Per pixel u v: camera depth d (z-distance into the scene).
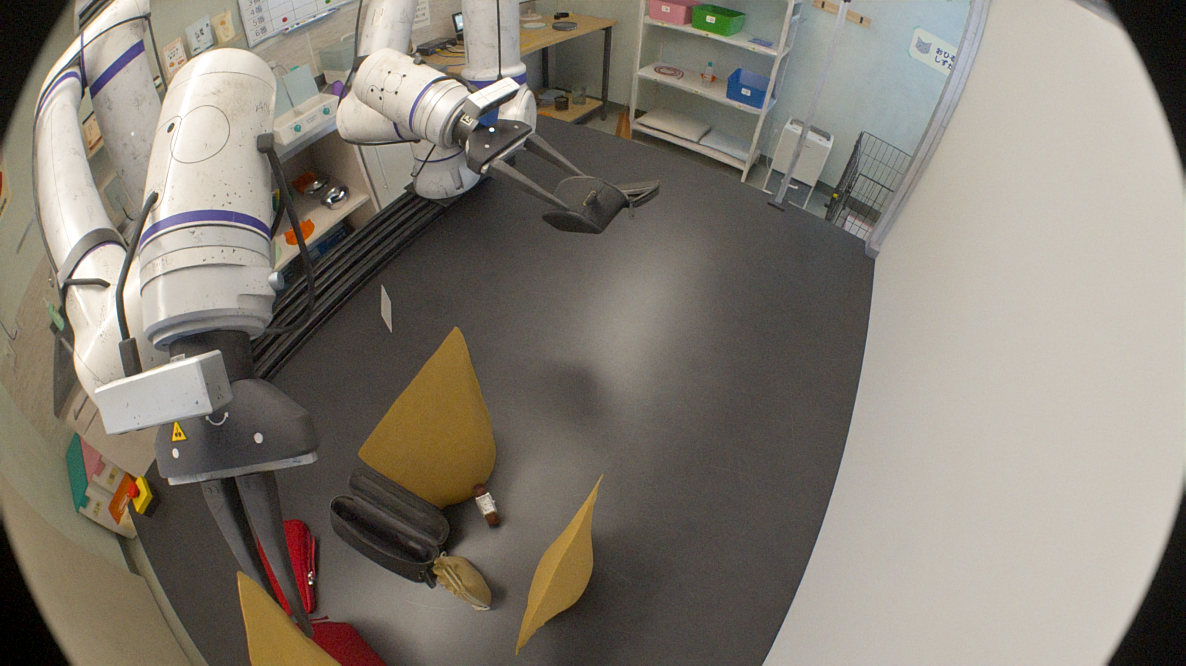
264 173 0.203
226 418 0.174
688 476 0.701
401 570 0.539
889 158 2.014
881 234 1.036
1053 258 0.255
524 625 0.334
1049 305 0.253
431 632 0.523
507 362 0.828
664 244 1.044
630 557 0.616
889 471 0.505
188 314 0.150
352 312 0.890
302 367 0.796
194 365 0.123
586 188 0.512
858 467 0.620
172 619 0.803
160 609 0.802
